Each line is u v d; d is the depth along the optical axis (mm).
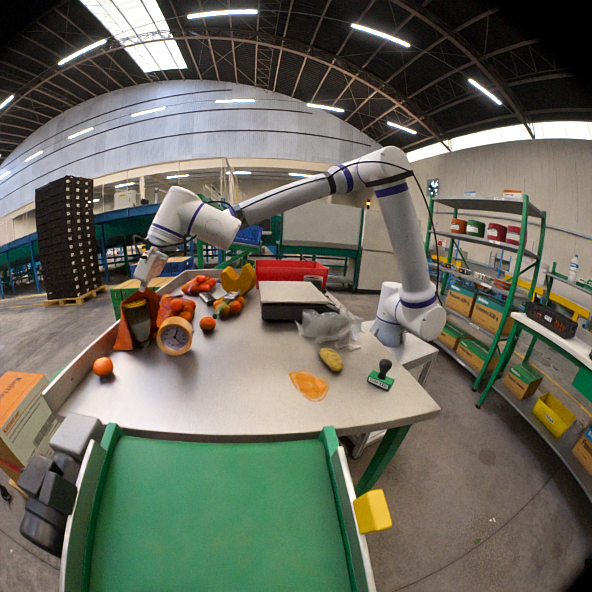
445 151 7164
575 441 527
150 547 182
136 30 2682
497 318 1414
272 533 224
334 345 699
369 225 3800
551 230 3280
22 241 3625
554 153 1946
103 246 4745
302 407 453
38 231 2712
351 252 4023
